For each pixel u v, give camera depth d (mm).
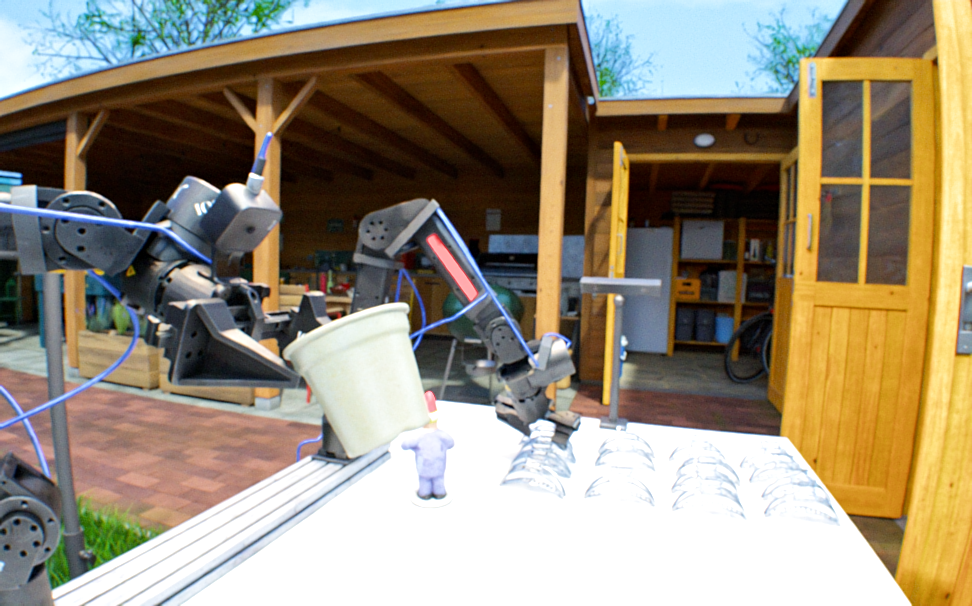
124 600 428
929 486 1027
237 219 367
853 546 611
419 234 782
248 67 3371
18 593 327
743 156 4127
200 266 403
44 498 353
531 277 6579
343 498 743
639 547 630
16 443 2516
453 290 790
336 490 745
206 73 3474
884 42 2348
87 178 7904
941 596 1050
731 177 5844
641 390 4437
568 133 5261
